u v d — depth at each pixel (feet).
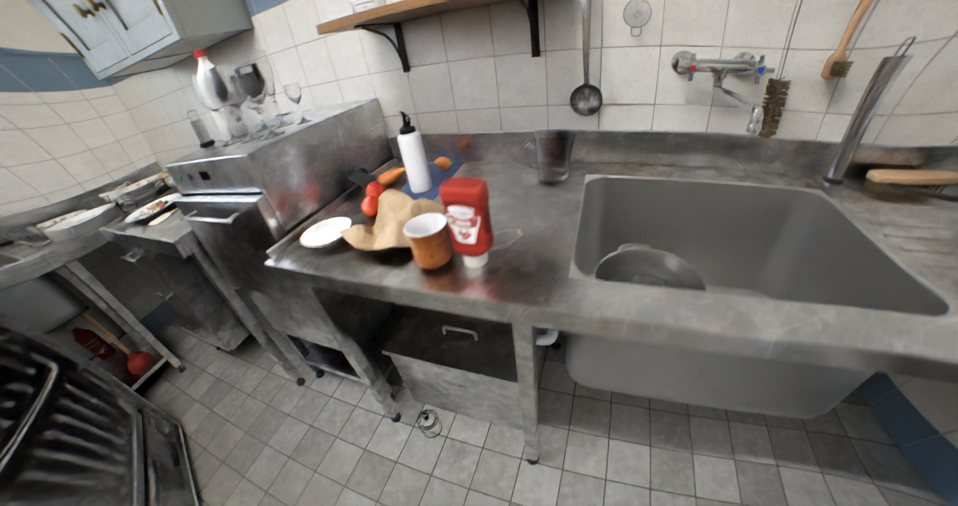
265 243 2.571
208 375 4.987
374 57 3.170
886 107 1.988
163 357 4.756
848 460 2.824
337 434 4.002
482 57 2.871
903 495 2.554
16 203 4.064
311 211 2.773
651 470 3.211
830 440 3.010
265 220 2.364
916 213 1.817
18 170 4.055
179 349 5.576
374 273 2.043
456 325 3.695
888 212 1.867
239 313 3.663
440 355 3.373
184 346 5.635
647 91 2.599
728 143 2.555
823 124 2.217
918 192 1.492
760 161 2.536
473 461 3.579
